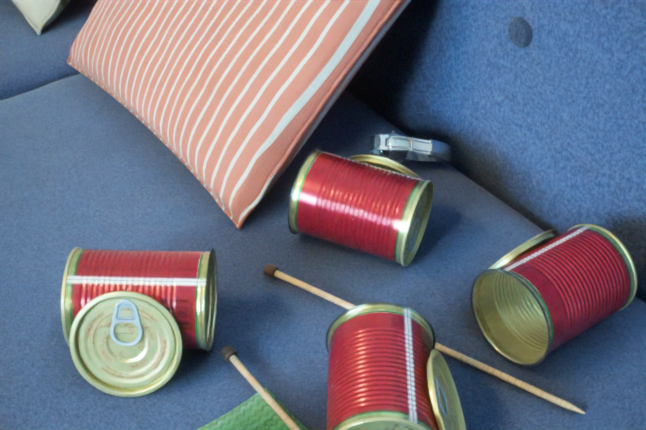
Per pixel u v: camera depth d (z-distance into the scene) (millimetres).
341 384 724
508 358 842
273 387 813
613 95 897
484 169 1083
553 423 793
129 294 777
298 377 823
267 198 1019
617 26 864
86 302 786
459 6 1024
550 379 831
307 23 948
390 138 1041
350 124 1135
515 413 800
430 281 925
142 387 801
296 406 798
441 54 1075
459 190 1041
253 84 957
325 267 937
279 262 941
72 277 791
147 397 799
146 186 1028
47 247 944
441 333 871
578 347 861
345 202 902
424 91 1122
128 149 1080
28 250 940
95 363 796
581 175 965
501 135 1041
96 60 1125
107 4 1130
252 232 975
